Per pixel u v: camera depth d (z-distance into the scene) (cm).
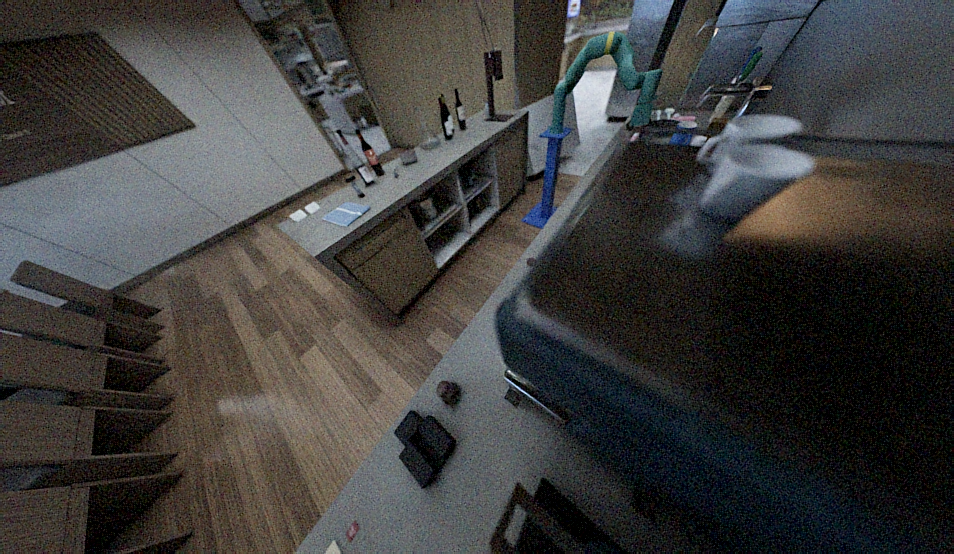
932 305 15.3
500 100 273.4
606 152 127.9
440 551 39.2
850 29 67.7
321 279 228.8
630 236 23.7
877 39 54.7
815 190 24.1
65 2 186.3
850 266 18.0
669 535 36.7
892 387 12.9
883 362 13.7
